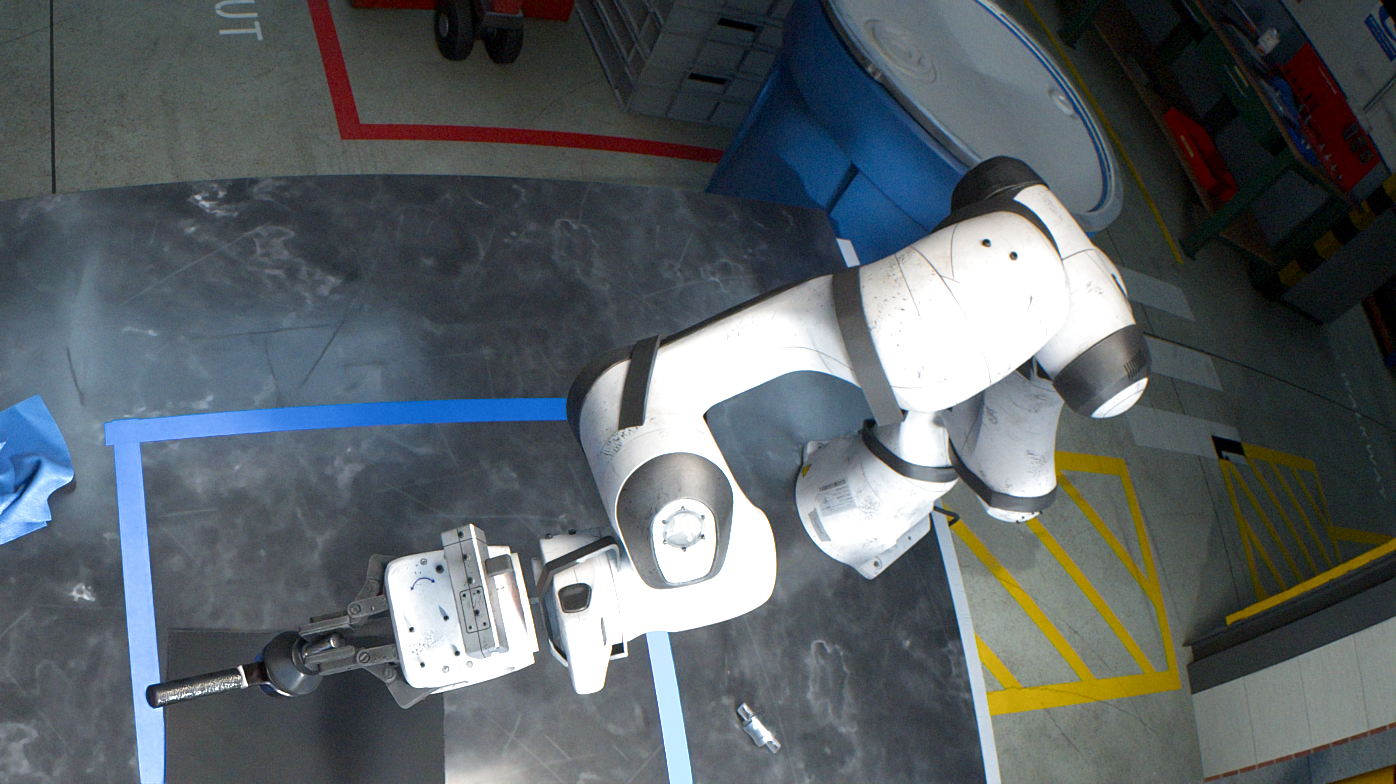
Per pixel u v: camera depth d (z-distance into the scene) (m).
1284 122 1.399
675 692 1.151
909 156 1.085
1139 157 2.304
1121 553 1.976
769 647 1.164
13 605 1.155
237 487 1.182
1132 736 1.891
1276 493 2.060
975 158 0.996
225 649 1.147
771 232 1.276
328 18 2.161
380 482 1.187
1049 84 1.081
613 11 2.017
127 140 2.075
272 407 1.201
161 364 1.208
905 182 1.128
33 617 1.153
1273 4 1.336
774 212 1.283
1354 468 2.133
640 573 0.730
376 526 1.177
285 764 1.127
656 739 1.142
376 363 1.214
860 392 1.232
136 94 2.102
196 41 2.138
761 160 1.435
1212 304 2.189
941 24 1.081
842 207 1.286
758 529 0.718
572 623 0.723
